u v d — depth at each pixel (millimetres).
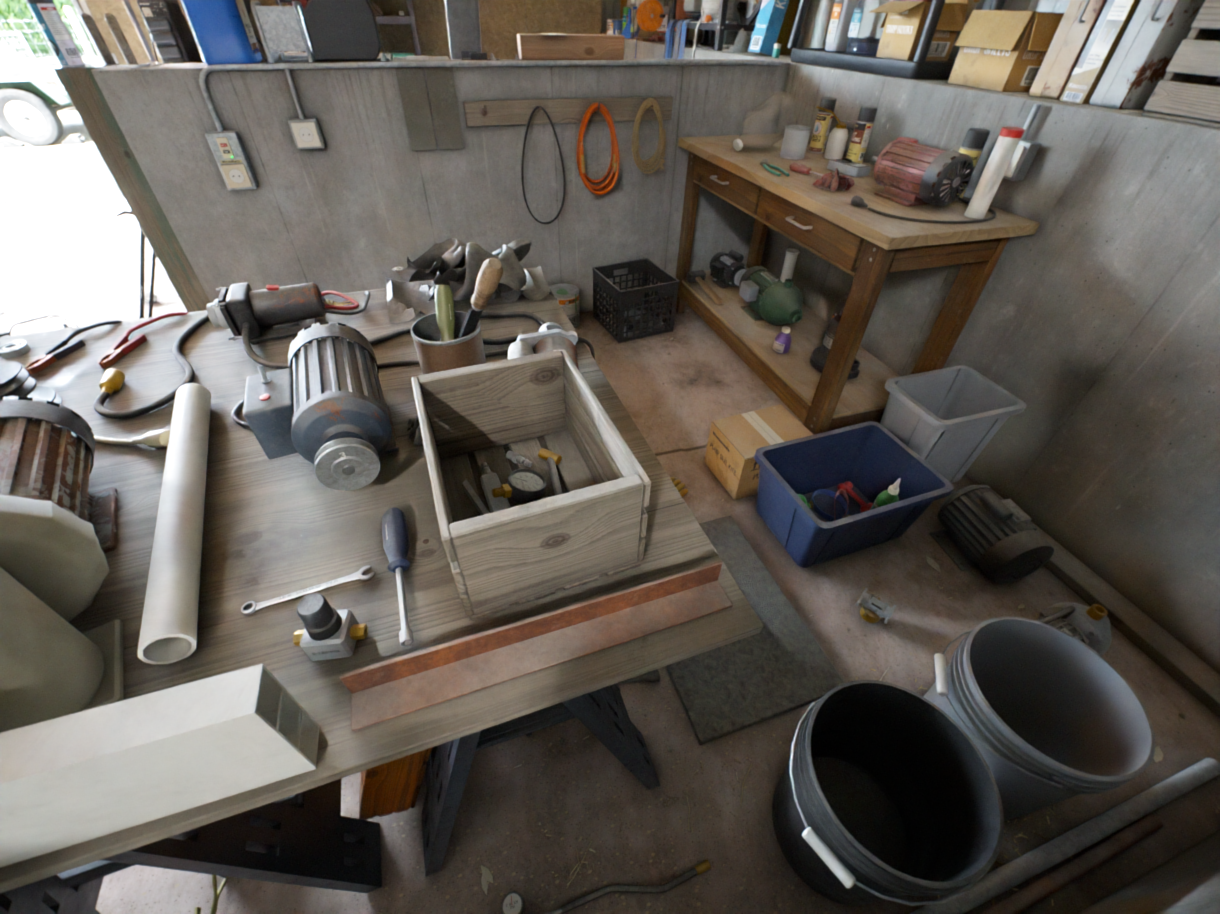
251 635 561
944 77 1868
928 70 1833
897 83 1890
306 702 508
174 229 2091
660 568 639
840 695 968
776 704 1265
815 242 1716
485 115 2155
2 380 794
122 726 370
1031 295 1589
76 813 389
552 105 2209
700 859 1040
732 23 2965
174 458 708
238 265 2244
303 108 1975
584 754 1185
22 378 824
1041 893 982
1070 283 1481
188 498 659
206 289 2265
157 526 623
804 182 1818
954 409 1859
